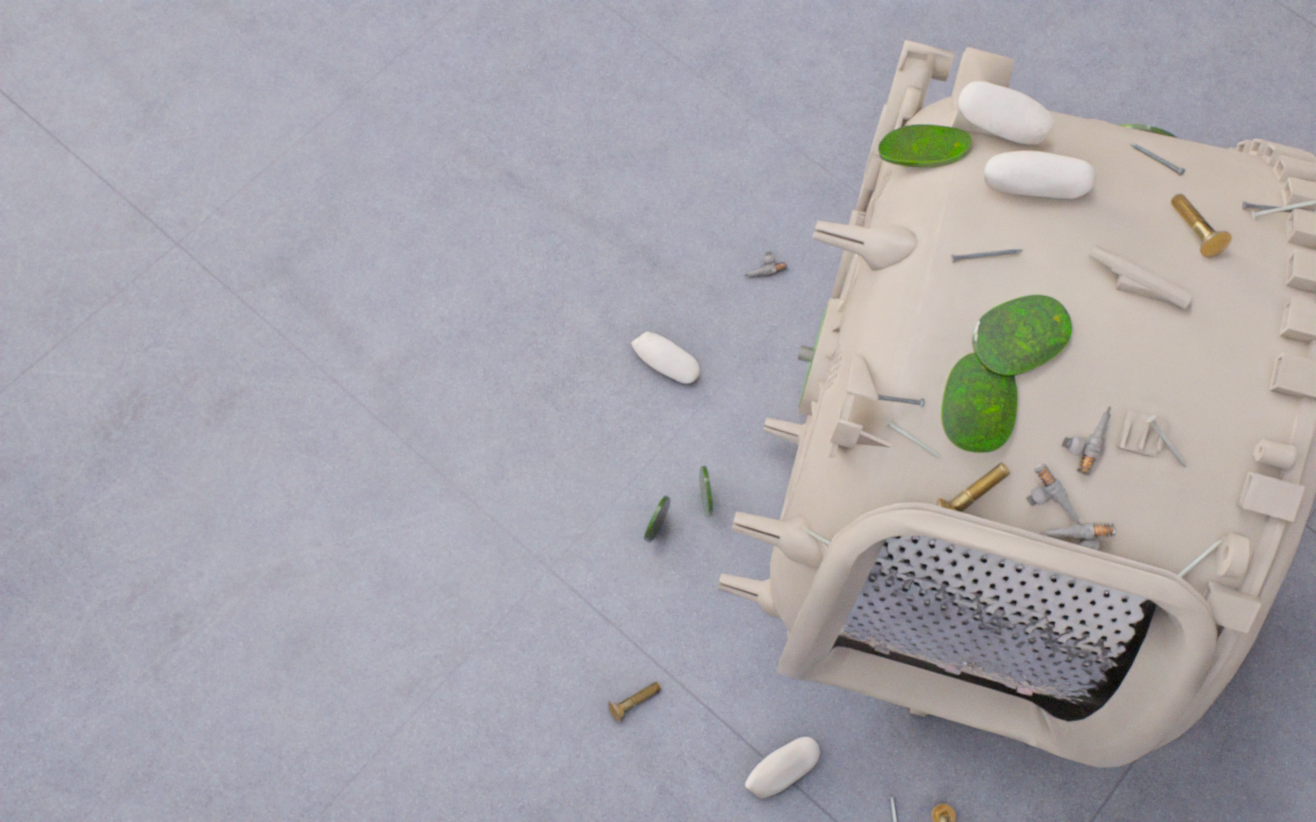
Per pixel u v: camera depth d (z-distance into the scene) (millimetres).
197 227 1509
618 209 1540
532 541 1391
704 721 1330
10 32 1594
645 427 1443
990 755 1330
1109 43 1653
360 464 1414
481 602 1365
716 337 1485
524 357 1467
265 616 1351
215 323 1467
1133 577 905
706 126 1586
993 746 1333
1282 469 906
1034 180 945
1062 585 979
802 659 1063
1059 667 1040
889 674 1208
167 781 1290
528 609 1364
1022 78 1629
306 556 1376
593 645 1354
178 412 1428
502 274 1503
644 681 1342
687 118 1589
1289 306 927
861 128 1593
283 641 1343
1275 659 1377
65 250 1492
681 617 1368
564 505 1407
